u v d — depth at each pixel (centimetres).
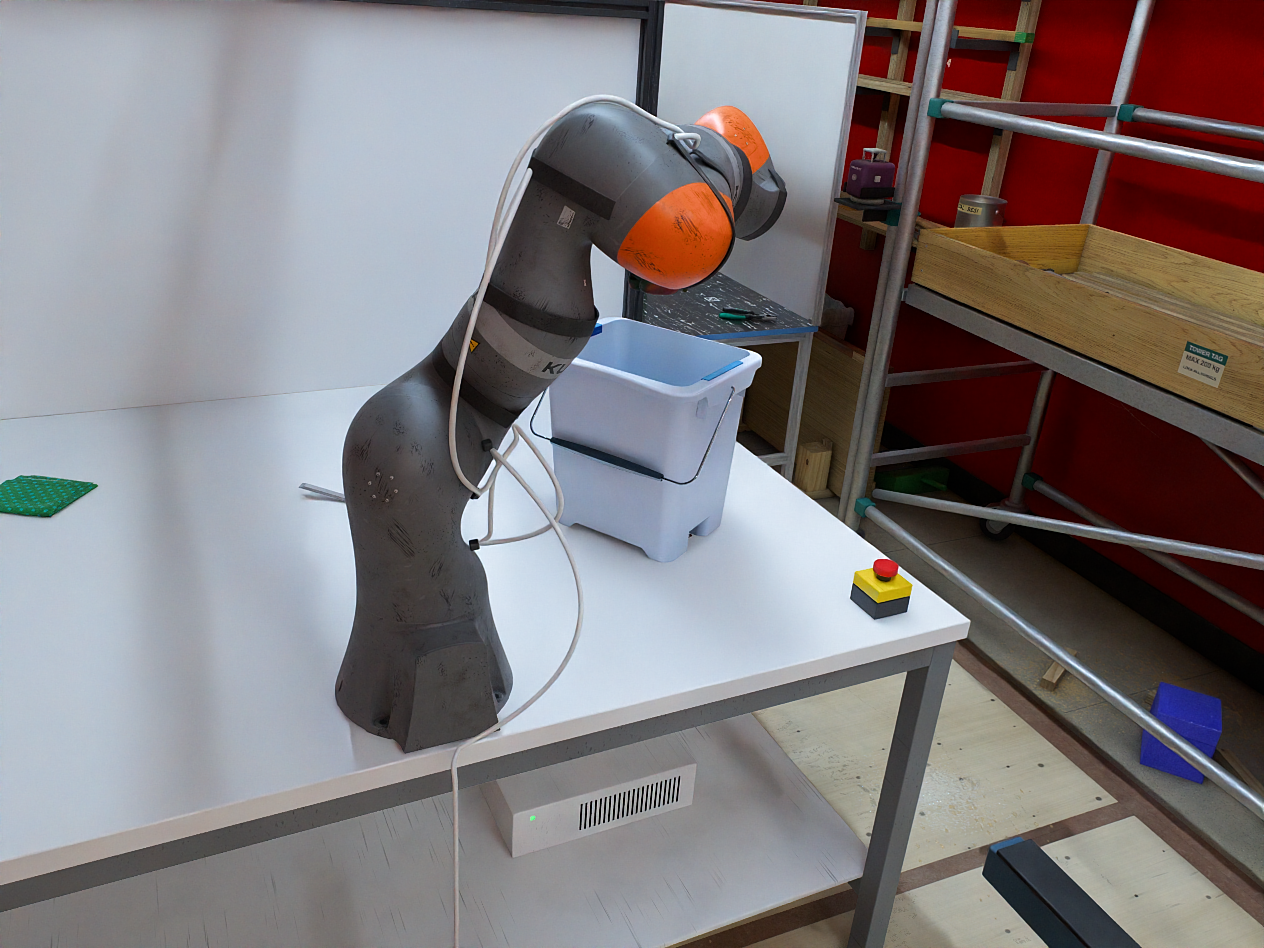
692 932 181.8
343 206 224.6
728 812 208.7
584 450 175.4
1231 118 286.9
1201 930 220.2
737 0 373.1
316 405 231.4
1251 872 236.4
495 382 116.9
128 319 215.7
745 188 130.5
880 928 198.9
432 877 188.9
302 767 128.0
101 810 119.6
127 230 208.7
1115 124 308.3
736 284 398.1
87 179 202.0
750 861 197.4
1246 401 210.7
